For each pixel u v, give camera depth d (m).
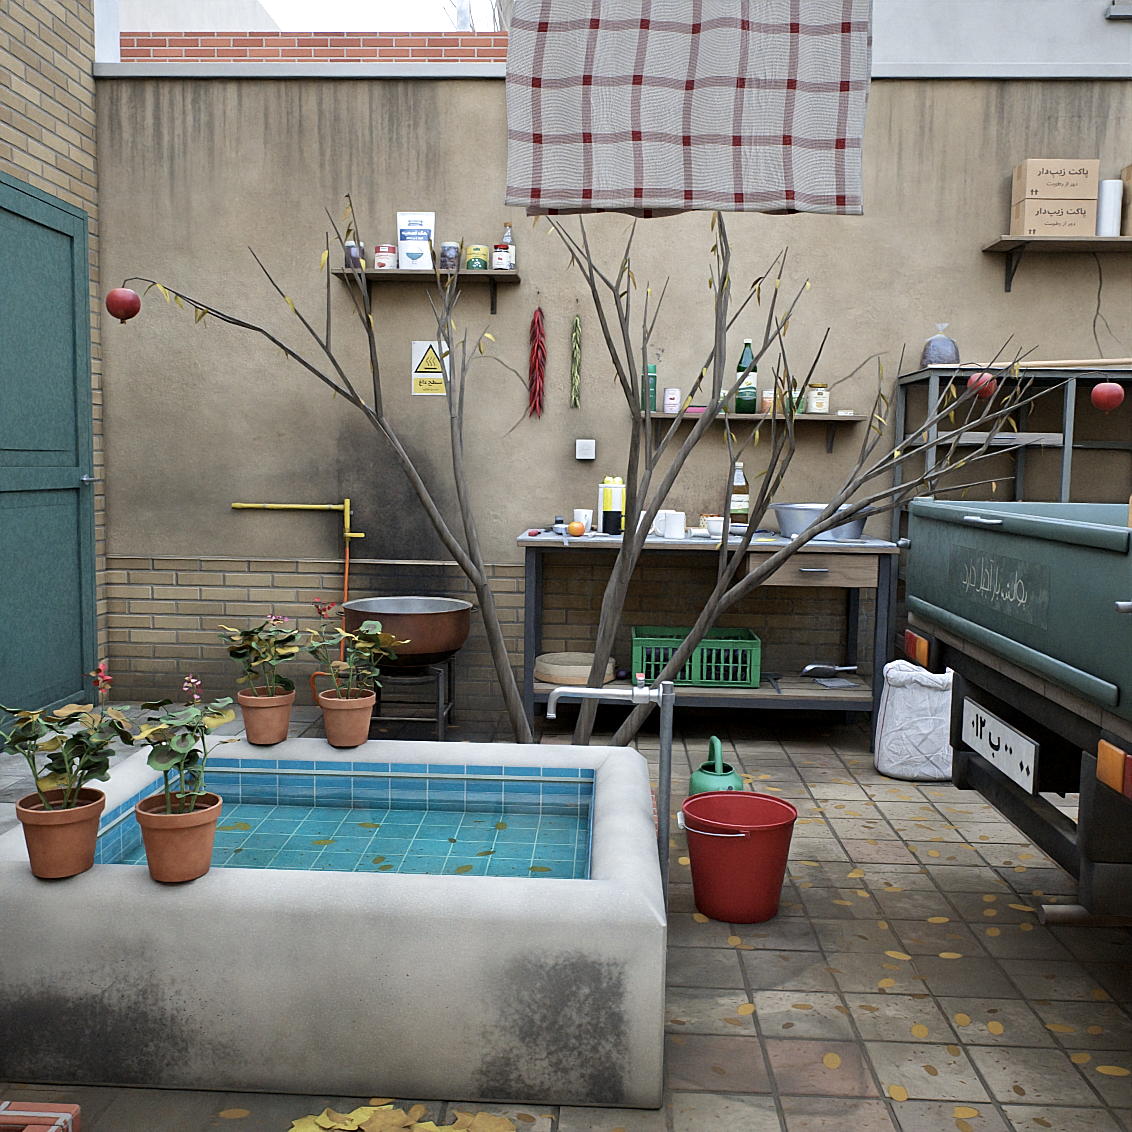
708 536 4.544
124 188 4.928
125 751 4.269
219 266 4.940
